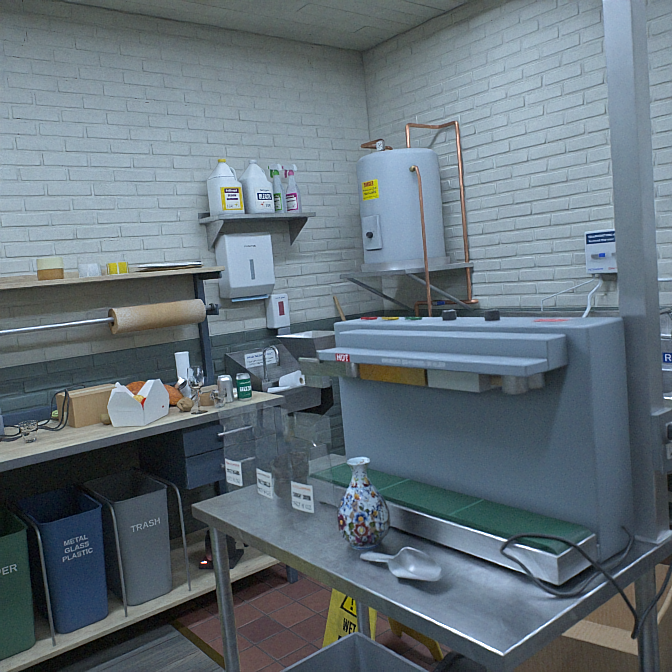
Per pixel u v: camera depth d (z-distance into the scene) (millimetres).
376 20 3702
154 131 3379
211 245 3539
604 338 1207
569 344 1203
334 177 4110
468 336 1304
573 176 3222
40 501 2905
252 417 2995
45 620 2725
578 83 3139
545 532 1199
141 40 3328
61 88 3092
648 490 1279
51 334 3084
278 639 2681
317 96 4017
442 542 1336
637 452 1286
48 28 3056
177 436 2824
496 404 1350
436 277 3993
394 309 4319
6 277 2919
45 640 2567
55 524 2547
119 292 3282
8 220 2960
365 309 4288
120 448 3300
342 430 4185
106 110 3229
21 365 3009
